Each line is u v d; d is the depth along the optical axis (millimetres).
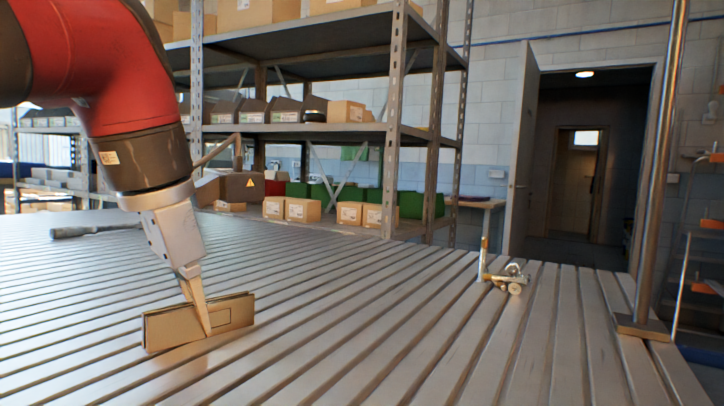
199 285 414
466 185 3894
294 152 4967
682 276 2601
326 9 1396
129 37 317
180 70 2348
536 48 3500
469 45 1882
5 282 604
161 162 360
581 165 7965
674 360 455
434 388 370
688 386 397
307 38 1638
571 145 8095
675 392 386
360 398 357
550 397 366
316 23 1392
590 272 869
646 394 378
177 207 376
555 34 3358
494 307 606
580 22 3318
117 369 376
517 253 3309
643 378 409
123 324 475
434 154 1598
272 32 1508
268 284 671
